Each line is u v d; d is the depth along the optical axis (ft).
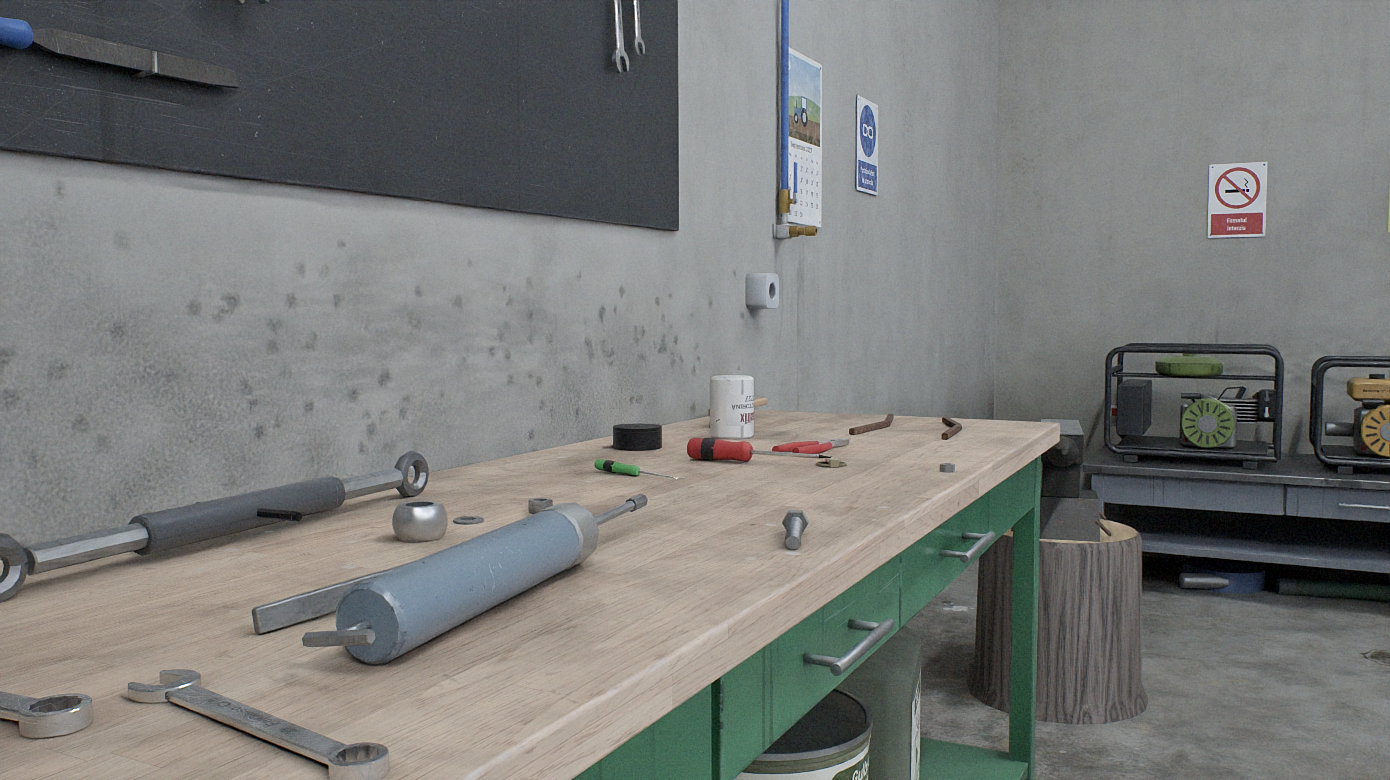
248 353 4.366
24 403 3.568
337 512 4.154
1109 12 15.696
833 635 3.683
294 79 4.472
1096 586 9.591
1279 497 13.013
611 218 6.691
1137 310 15.786
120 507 3.886
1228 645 11.762
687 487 4.701
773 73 8.938
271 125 4.376
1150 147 15.566
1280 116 14.797
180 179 4.065
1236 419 13.733
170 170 4.026
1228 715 9.756
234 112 4.215
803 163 9.523
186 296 4.103
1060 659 9.646
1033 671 7.168
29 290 3.572
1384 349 14.418
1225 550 13.381
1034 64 16.214
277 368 4.498
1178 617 12.831
